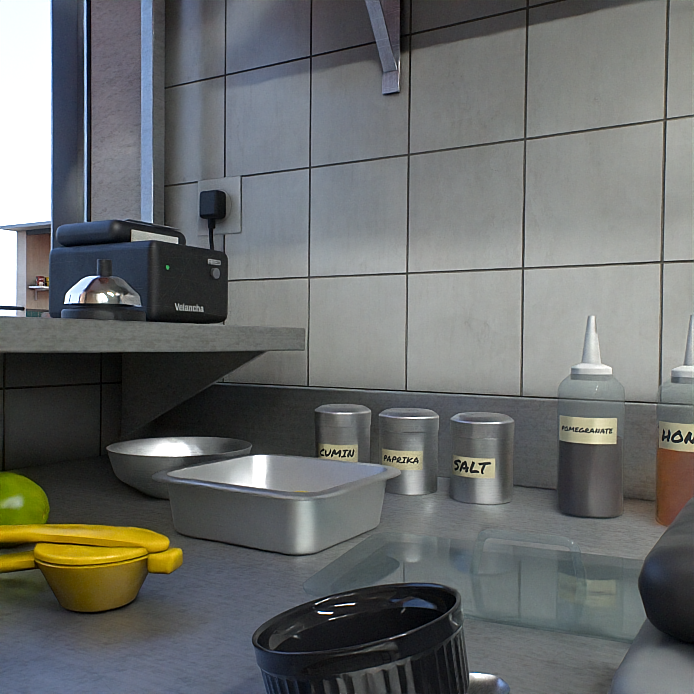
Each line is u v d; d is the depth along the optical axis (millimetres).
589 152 847
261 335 900
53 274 967
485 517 707
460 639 307
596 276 843
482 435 760
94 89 1195
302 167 1044
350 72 1005
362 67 995
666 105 807
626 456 805
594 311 844
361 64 996
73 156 1274
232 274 1107
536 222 877
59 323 655
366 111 992
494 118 903
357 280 999
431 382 945
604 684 366
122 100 1164
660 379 811
